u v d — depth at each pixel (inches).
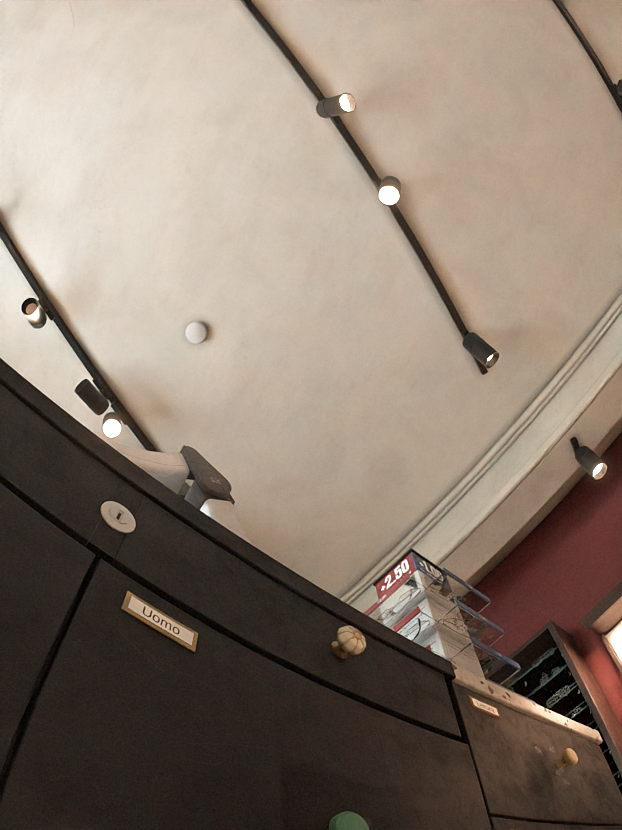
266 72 84.95
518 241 96.93
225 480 35.87
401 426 109.60
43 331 100.51
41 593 11.60
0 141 85.97
